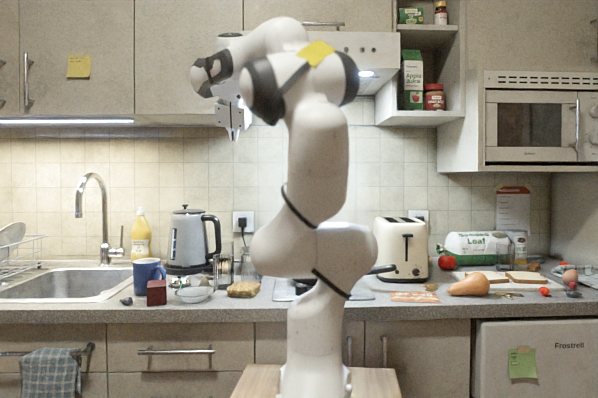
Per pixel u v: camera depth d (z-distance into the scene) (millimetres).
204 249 1459
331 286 764
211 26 1332
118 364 1083
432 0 1649
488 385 1091
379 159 1668
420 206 1679
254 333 1114
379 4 1350
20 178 1616
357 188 1667
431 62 1655
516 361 1091
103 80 1324
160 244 1644
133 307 1062
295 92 665
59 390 1012
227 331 1091
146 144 1631
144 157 1632
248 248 1533
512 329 1090
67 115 1342
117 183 1631
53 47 1315
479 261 1528
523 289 1200
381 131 1665
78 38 1317
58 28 1314
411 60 1431
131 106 1329
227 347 1092
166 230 1643
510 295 1150
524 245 1557
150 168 1634
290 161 691
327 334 771
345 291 780
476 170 1310
